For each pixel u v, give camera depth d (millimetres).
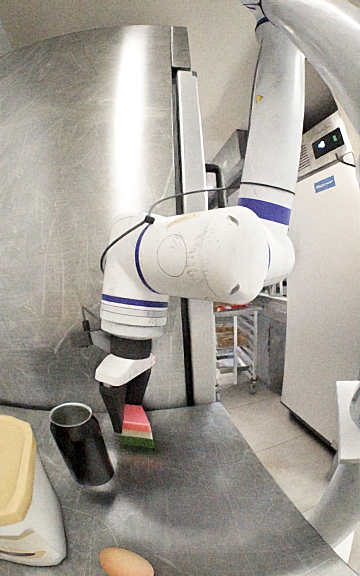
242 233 219
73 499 176
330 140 925
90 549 98
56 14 296
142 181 428
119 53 391
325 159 1008
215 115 1280
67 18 343
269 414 1626
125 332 306
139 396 374
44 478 146
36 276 394
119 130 411
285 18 113
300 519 137
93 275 418
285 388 1516
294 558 79
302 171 1223
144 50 403
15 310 385
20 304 387
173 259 240
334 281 1067
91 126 398
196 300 461
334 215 1018
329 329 1108
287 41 226
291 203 324
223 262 205
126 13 409
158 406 452
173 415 417
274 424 1479
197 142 448
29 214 384
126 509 178
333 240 1051
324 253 1130
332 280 1082
